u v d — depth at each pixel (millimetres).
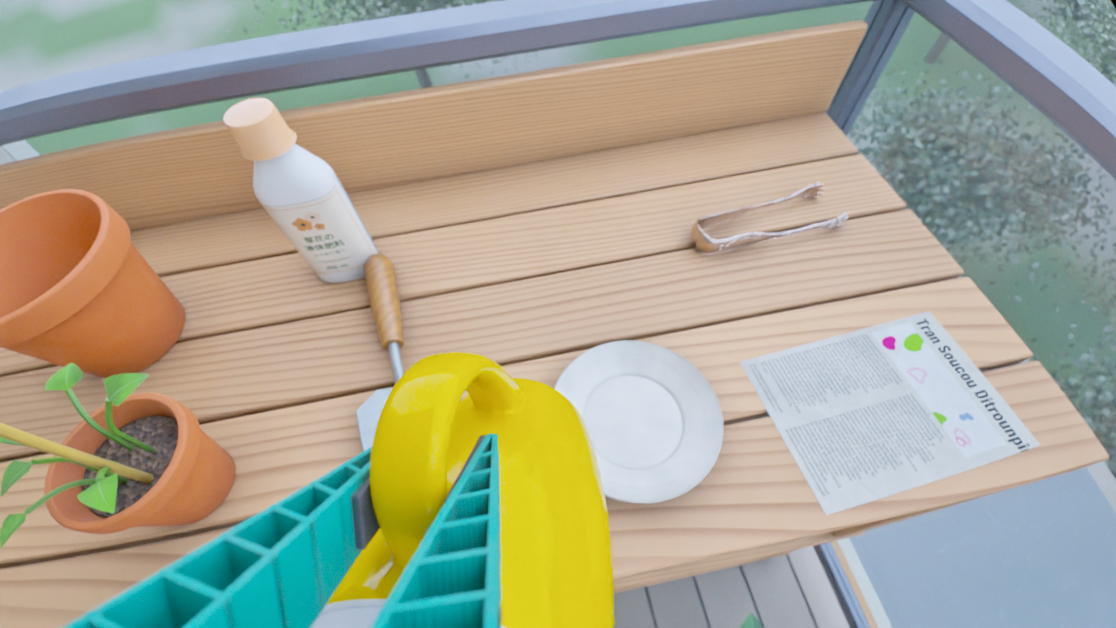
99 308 348
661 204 489
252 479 357
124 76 413
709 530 319
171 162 456
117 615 62
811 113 552
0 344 313
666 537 319
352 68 432
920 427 348
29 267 387
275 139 330
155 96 419
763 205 467
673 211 483
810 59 492
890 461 337
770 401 366
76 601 317
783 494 329
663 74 475
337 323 431
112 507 242
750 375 379
